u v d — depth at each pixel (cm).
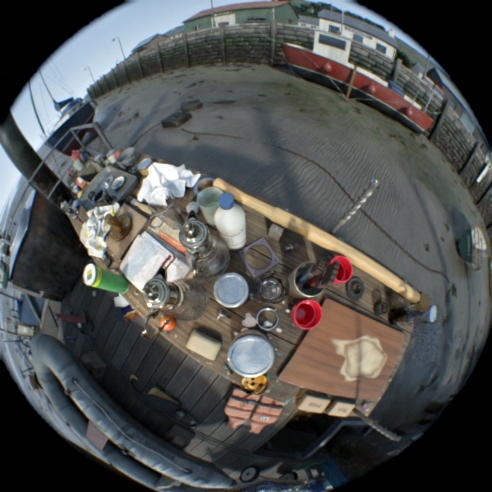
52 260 86.5
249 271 52.8
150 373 99.7
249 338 34.3
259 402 83.9
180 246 56.6
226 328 46.2
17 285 59.0
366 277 49.2
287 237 56.6
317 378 36.5
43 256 74.9
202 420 81.7
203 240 30.1
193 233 29.0
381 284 47.5
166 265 52.8
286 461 48.2
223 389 96.1
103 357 101.0
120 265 53.7
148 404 74.1
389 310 43.1
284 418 80.3
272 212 50.7
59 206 162.7
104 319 118.2
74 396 32.9
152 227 60.2
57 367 40.9
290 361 39.9
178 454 35.4
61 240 97.0
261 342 34.0
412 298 36.3
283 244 55.7
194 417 82.7
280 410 79.7
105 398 53.2
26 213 56.6
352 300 46.7
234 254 55.2
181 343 44.4
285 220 49.3
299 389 36.5
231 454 59.7
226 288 41.7
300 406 31.5
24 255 52.1
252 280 51.7
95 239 57.9
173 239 57.8
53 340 59.2
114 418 40.2
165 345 111.0
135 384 93.1
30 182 80.3
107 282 40.8
